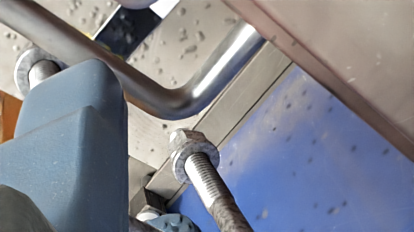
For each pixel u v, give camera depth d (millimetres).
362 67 92
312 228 277
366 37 88
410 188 238
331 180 278
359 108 111
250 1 91
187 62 336
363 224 252
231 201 161
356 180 264
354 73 93
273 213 306
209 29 323
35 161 76
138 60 329
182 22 317
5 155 82
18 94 332
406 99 99
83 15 305
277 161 319
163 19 314
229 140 369
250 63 331
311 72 103
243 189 337
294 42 98
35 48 149
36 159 77
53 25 110
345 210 263
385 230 241
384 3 84
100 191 72
